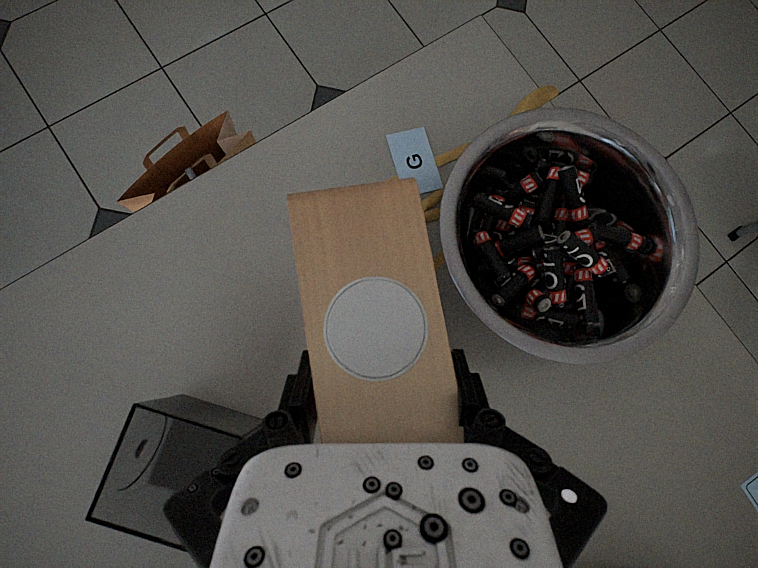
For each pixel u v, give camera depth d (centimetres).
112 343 34.2
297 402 17.0
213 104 129.7
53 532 31.5
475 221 36.6
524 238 32.1
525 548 10.8
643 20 146.2
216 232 36.4
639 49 144.1
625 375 36.7
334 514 11.6
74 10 132.0
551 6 144.6
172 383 34.0
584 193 36.9
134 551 31.7
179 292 35.3
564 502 14.2
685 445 36.0
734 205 136.1
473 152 31.1
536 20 143.2
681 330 37.8
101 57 129.9
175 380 34.0
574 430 35.5
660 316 29.9
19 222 119.3
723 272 131.7
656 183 32.4
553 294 31.5
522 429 35.3
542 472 15.0
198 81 130.7
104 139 125.3
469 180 31.4
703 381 37.1
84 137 125.0
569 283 33.9
